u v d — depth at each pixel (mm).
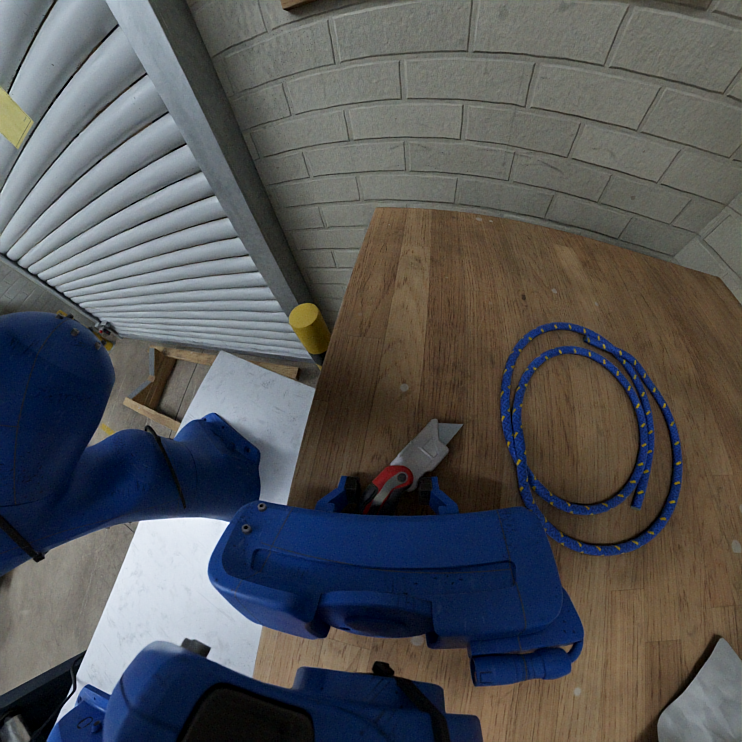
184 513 223
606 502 142
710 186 200
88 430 115
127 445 177
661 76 133
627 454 160
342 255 674
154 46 157
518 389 206
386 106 299
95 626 610
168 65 182
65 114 223
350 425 220
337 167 430
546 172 328
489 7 144
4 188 353
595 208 345
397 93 275
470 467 188
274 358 1326
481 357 234
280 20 181
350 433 216
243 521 124
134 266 742
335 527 126
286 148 392
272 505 142
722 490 114
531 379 215
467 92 250
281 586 83
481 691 93
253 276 746
